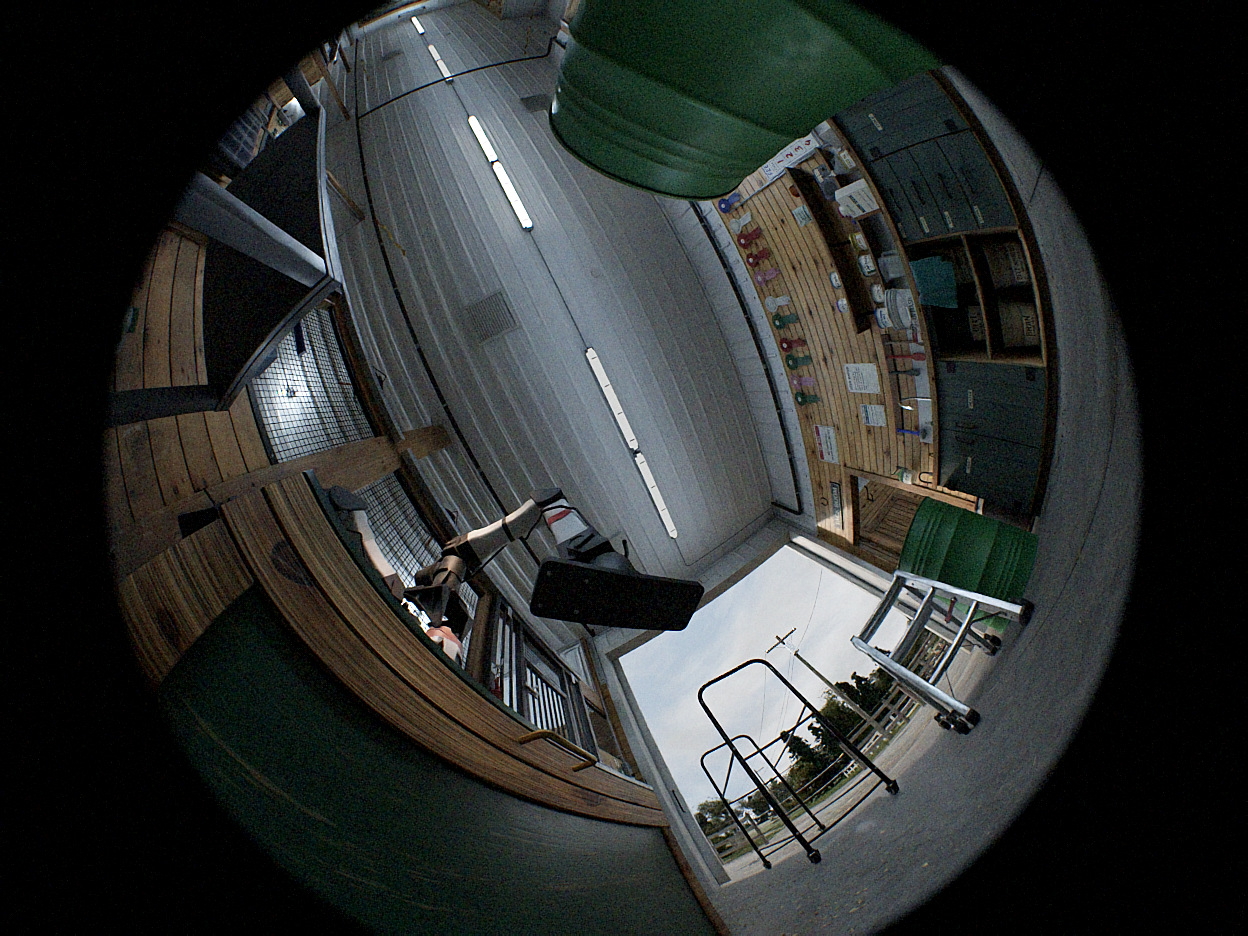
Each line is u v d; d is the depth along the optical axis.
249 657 0.053
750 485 4.227
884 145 0.446
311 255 0.223
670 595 0.331
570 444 3.351
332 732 0.081
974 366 0.764
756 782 0.790
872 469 2.395
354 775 0.069
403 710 0.153
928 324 0.915
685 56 0.127
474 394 2.926
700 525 4.098
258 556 0.093
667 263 3.194
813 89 0.120
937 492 1.674
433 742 0.154
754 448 4.113
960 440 1.020
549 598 0.287
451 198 2.229
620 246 2.993
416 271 2.376
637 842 0.242
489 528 0.649
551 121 0.382
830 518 3.337
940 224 0.519
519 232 2.625
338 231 1.785
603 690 3.054
